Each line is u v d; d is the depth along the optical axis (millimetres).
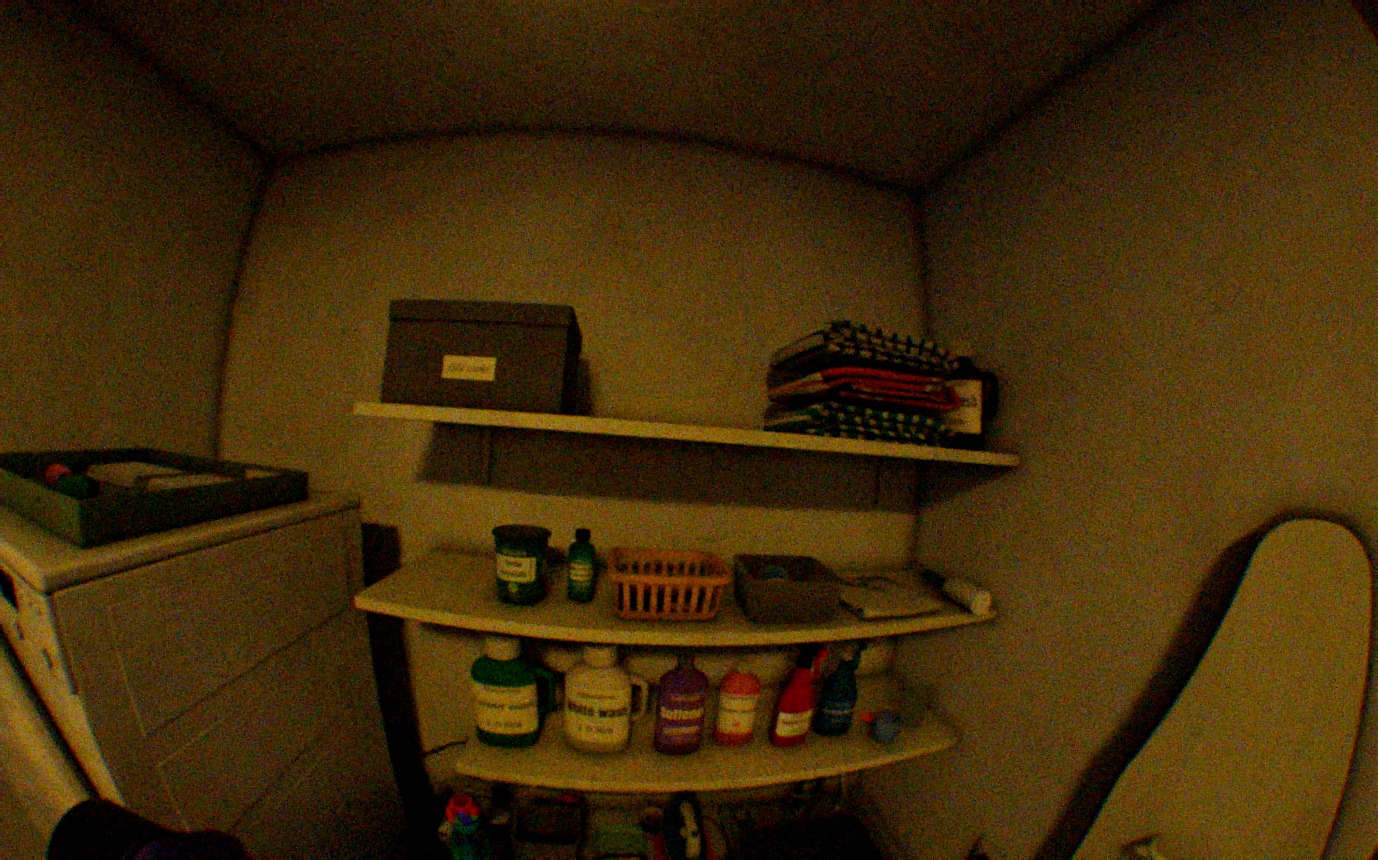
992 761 570
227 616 324
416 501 875
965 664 730
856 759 657
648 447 927
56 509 148
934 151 783
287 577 447
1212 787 144
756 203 943
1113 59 307
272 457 827
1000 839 466
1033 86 478
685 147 923
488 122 833
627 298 917
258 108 568
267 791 310
